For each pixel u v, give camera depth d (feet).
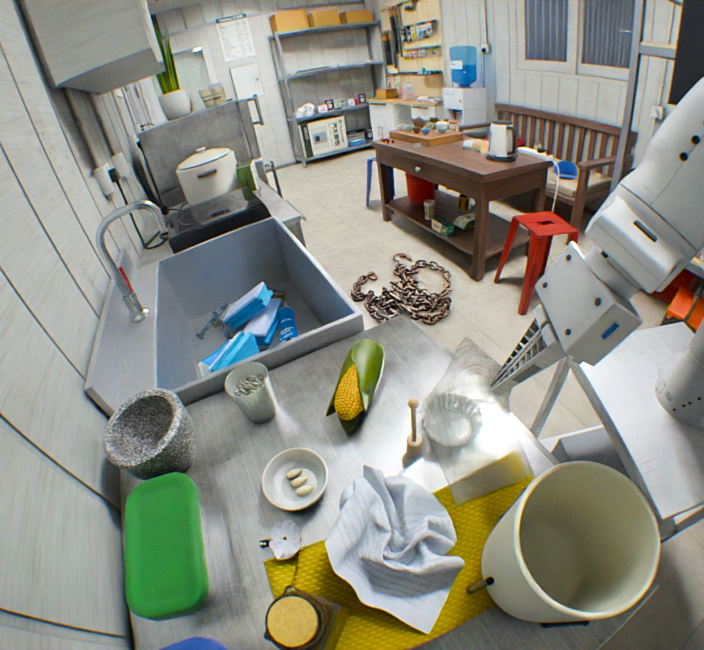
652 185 0.613
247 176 4.135
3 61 1.252
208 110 4.557
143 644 0.915
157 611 0.851
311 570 1.109
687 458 1.586
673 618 2.030
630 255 0.589
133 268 3.011
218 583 1.102
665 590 2.257
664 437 1.742
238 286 3.677
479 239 6.028
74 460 1.210
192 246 3.359
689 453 1.604
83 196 2.324
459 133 6.889
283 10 11.366
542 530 0.956
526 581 0.565
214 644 0.777
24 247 1.327
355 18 11.738
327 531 1.224
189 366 2.829
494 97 9.413
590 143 7.164
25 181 1.436
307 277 2.949
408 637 0.886
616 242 0.606
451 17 8.950
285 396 1.770
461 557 1.059
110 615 0.911
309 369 1.887
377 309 6.479
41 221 1.556
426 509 1.210
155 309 2.462
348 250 8.349
